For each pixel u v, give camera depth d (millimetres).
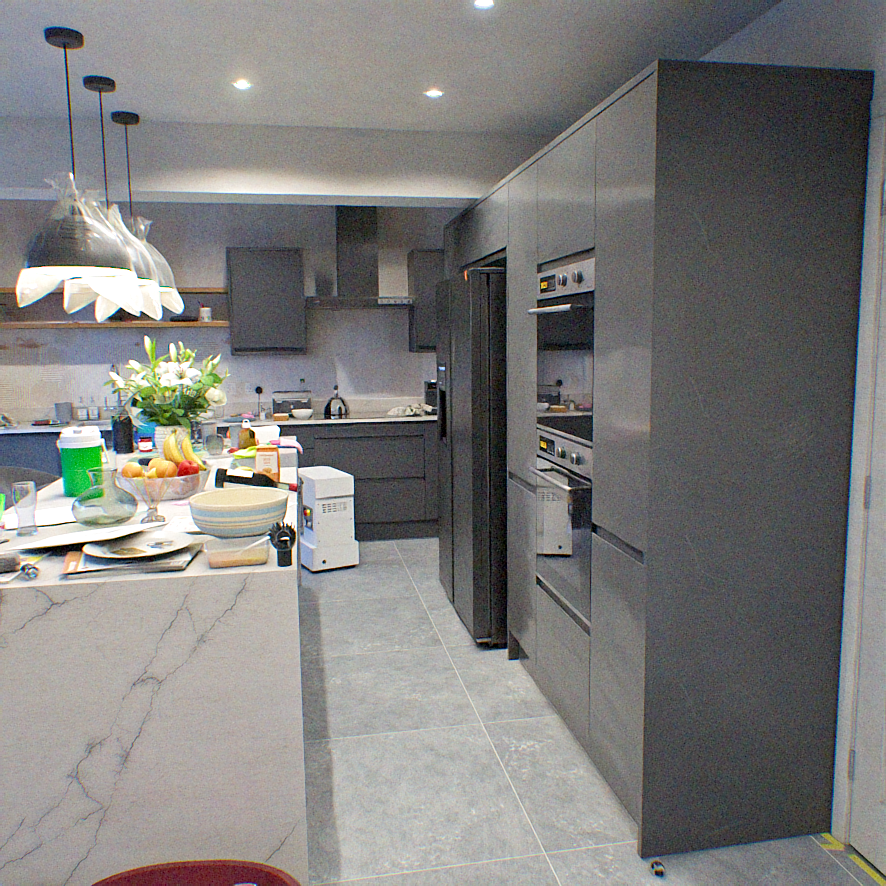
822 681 2305
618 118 2238
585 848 2316
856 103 2099
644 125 2076
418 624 4156
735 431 2153
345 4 2463
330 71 3074
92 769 1939
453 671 3562
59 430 5325
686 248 2061
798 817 2349
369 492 5791
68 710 1911
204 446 4169
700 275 2078
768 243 2102
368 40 2761
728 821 2305
